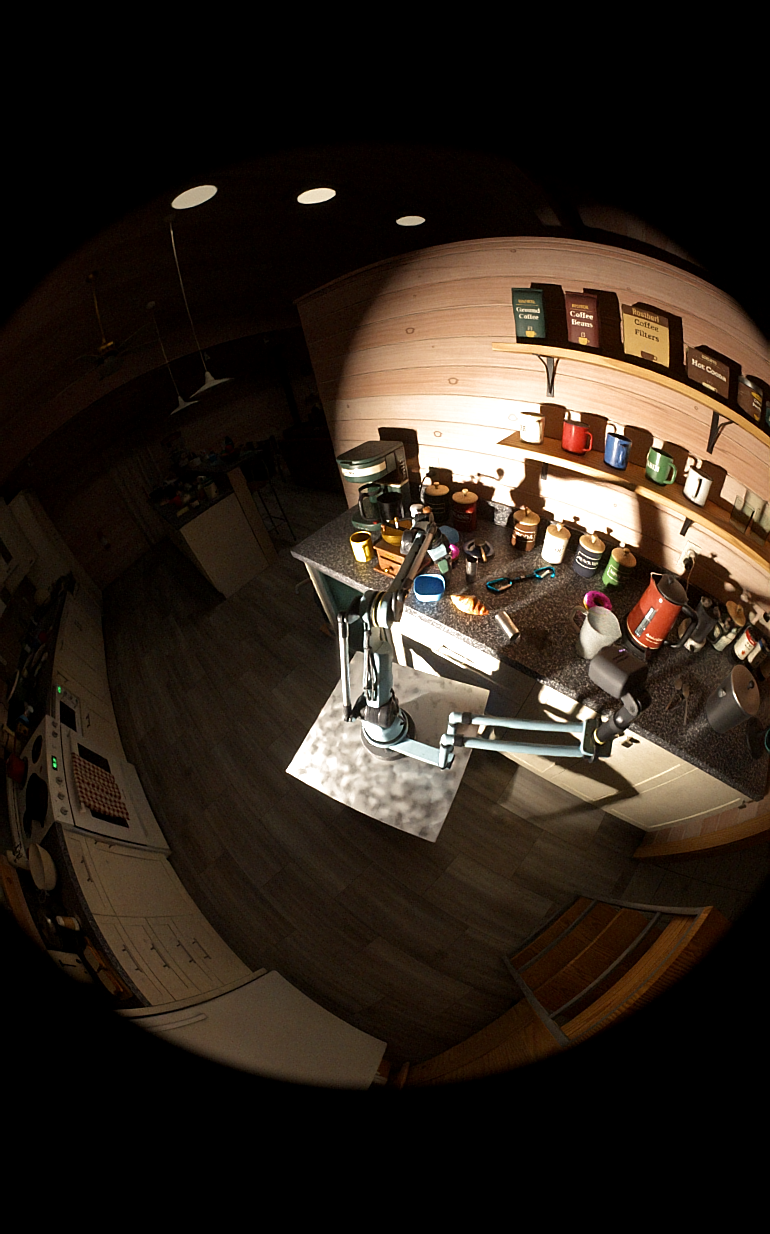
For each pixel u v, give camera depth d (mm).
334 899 966
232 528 2405
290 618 2316
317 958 709
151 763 1565
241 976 485
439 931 782
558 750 377
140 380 2254
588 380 546
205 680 2026
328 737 841
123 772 1264
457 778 695
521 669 744
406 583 529
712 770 338
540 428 652
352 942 783
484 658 881
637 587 808
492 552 1034
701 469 419
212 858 1118
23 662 1251
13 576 1357
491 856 1010
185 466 3030
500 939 676
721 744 360
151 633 2563
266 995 374
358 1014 411
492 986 461
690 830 462
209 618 2519
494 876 934
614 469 579
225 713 1803
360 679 964
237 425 4467
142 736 1729
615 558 762
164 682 2076
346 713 632
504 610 863
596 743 349
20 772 538
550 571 938
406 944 752
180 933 540
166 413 3329
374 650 589
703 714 448
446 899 902
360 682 956
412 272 547
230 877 1043
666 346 228
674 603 499
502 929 716
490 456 997
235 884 1014
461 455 1081
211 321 2117
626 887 618
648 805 658
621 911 371
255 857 1137
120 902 440
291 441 3490
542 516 1006
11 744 618
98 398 1659
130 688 2088
